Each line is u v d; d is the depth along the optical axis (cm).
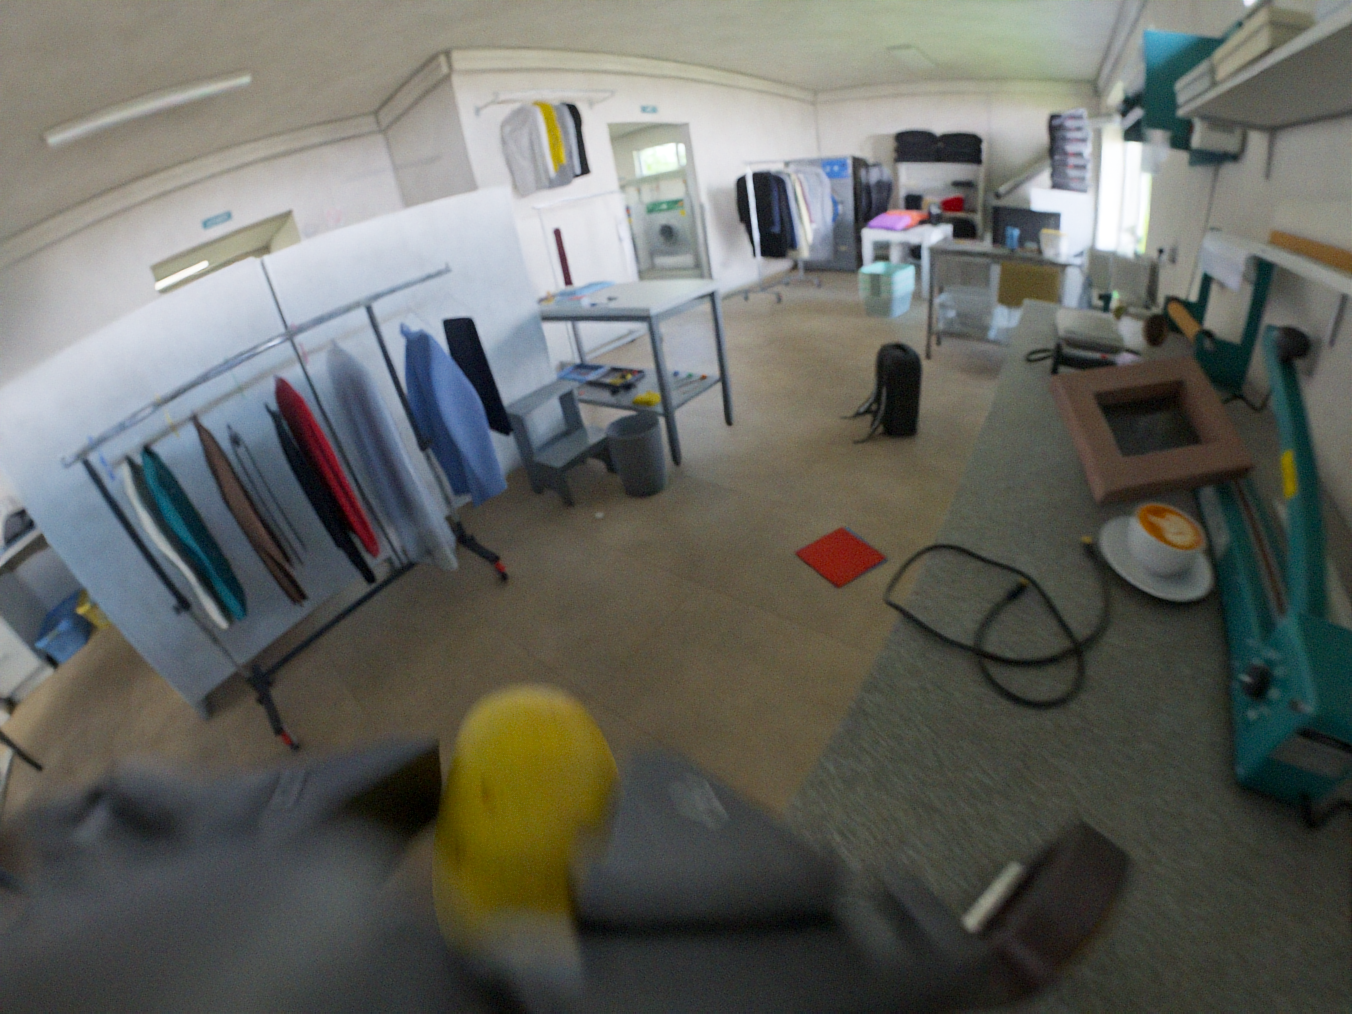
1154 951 18.4
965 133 490.5
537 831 10.3
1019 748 34.6
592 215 406.0
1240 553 36.3
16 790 114.2
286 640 195.5
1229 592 36.4
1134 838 25.3
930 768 35.5
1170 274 158.8
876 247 694.6
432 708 157.5
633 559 208.1
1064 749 33.2
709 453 270.8
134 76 103.8
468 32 229.8
